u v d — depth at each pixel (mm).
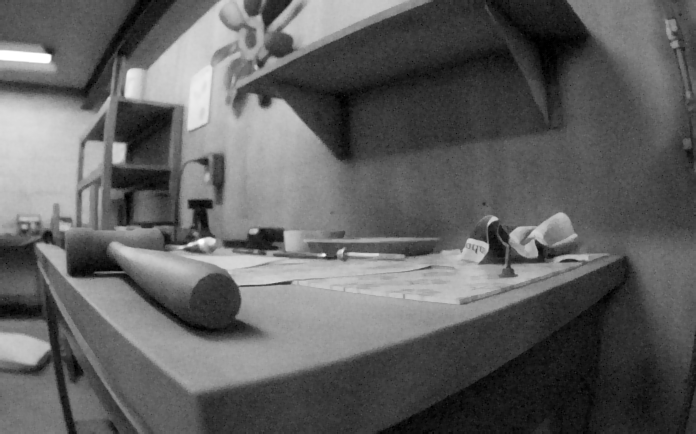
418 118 869
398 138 906
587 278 377
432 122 844
